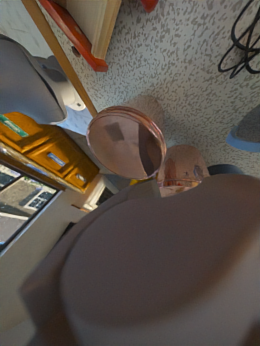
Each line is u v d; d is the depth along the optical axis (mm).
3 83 120
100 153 117
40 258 1404
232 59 91
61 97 185
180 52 98
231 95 110
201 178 117
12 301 1145
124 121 69
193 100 125
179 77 113
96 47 94
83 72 142
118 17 94
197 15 80
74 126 326
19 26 164
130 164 114
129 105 83
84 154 1694
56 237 1608
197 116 138
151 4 78
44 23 115
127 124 70
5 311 1094
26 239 1264
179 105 135
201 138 161
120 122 71
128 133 77
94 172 1835
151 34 95
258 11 67
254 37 79
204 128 147
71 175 1399
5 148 825
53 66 180
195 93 119
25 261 1254
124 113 64
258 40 76
